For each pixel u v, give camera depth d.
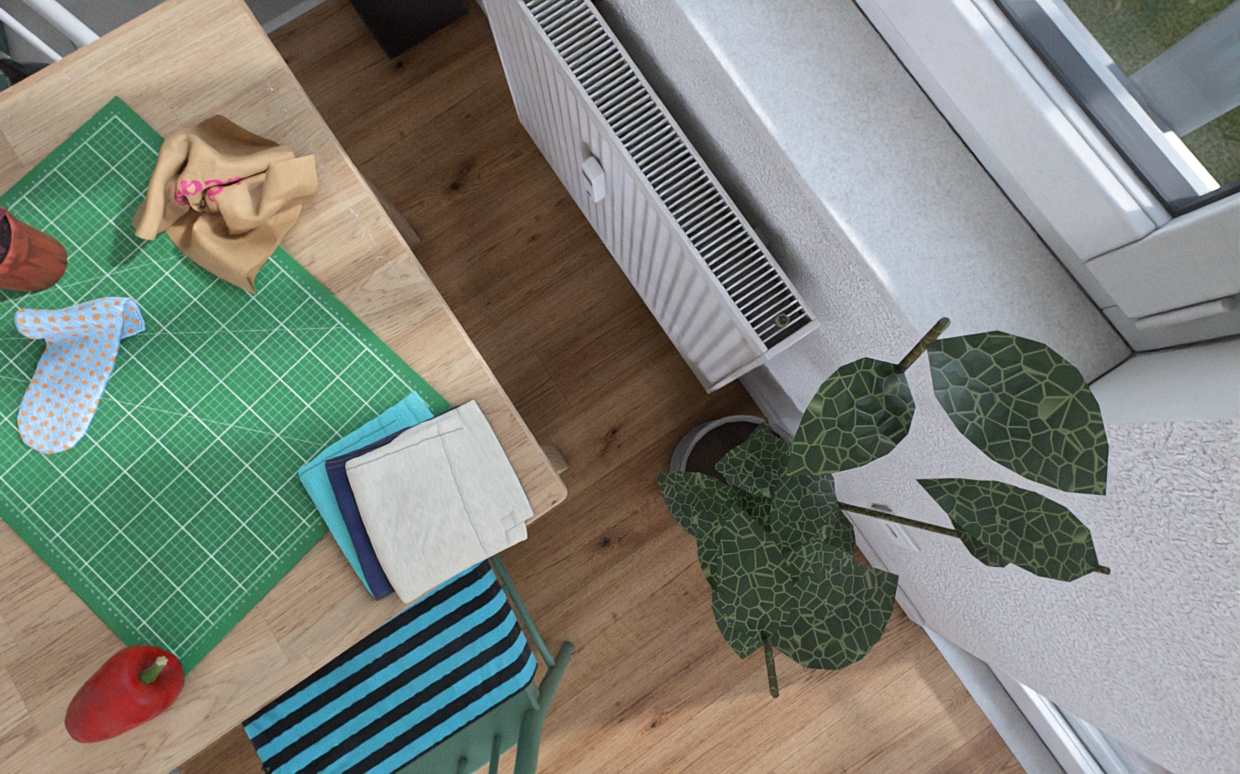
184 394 0.765
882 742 1.410
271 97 0.816
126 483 0.752
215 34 0.827
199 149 0.719
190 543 0.743
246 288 0.773
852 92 0.675
